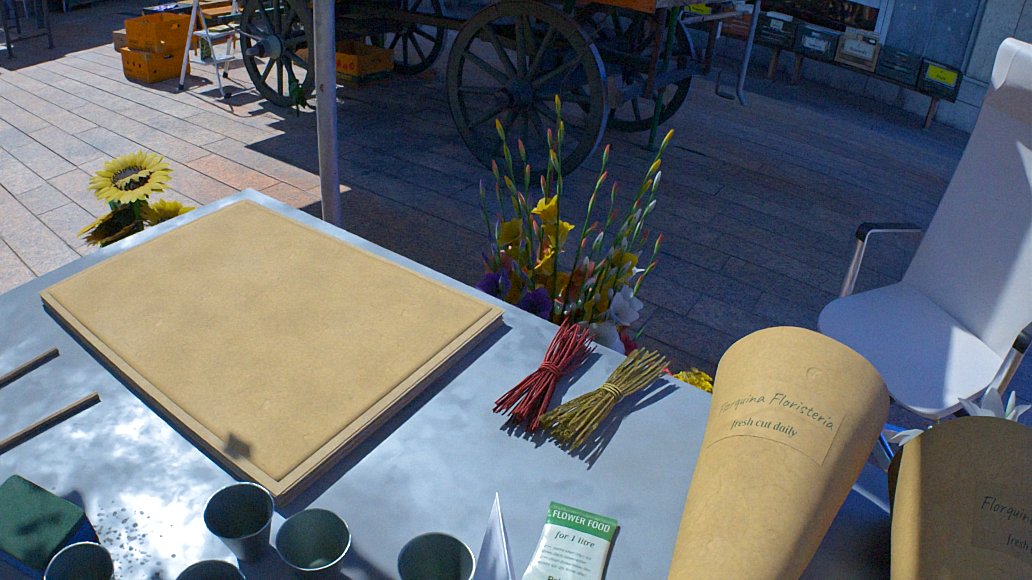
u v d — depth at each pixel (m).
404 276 0.781
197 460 0.528
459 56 3.196
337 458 0.547
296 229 0.863
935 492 0.418
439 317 0.716
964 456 0.416
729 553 0.397
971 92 5.859
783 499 0.416
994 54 5.543
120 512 0.467
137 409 0.569
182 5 5.878
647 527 0.514
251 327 0.668
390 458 0.557
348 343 0.662
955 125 6.117
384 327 0.691
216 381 0.591
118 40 5.651
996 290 1.527
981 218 1.565
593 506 0.530
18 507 0.415
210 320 0.672
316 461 0.523
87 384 0.587
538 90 3.051
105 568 0.390
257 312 0.693
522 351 0.706
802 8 9.330
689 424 0.626
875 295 1.739
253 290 0.728
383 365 0.637
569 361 0.675
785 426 0.450
